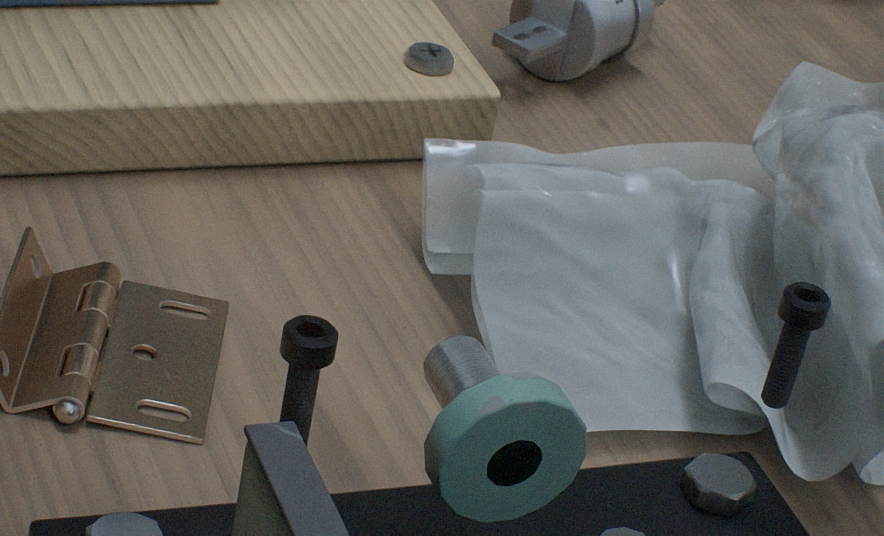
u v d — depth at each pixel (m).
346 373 0.445
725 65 0.603
